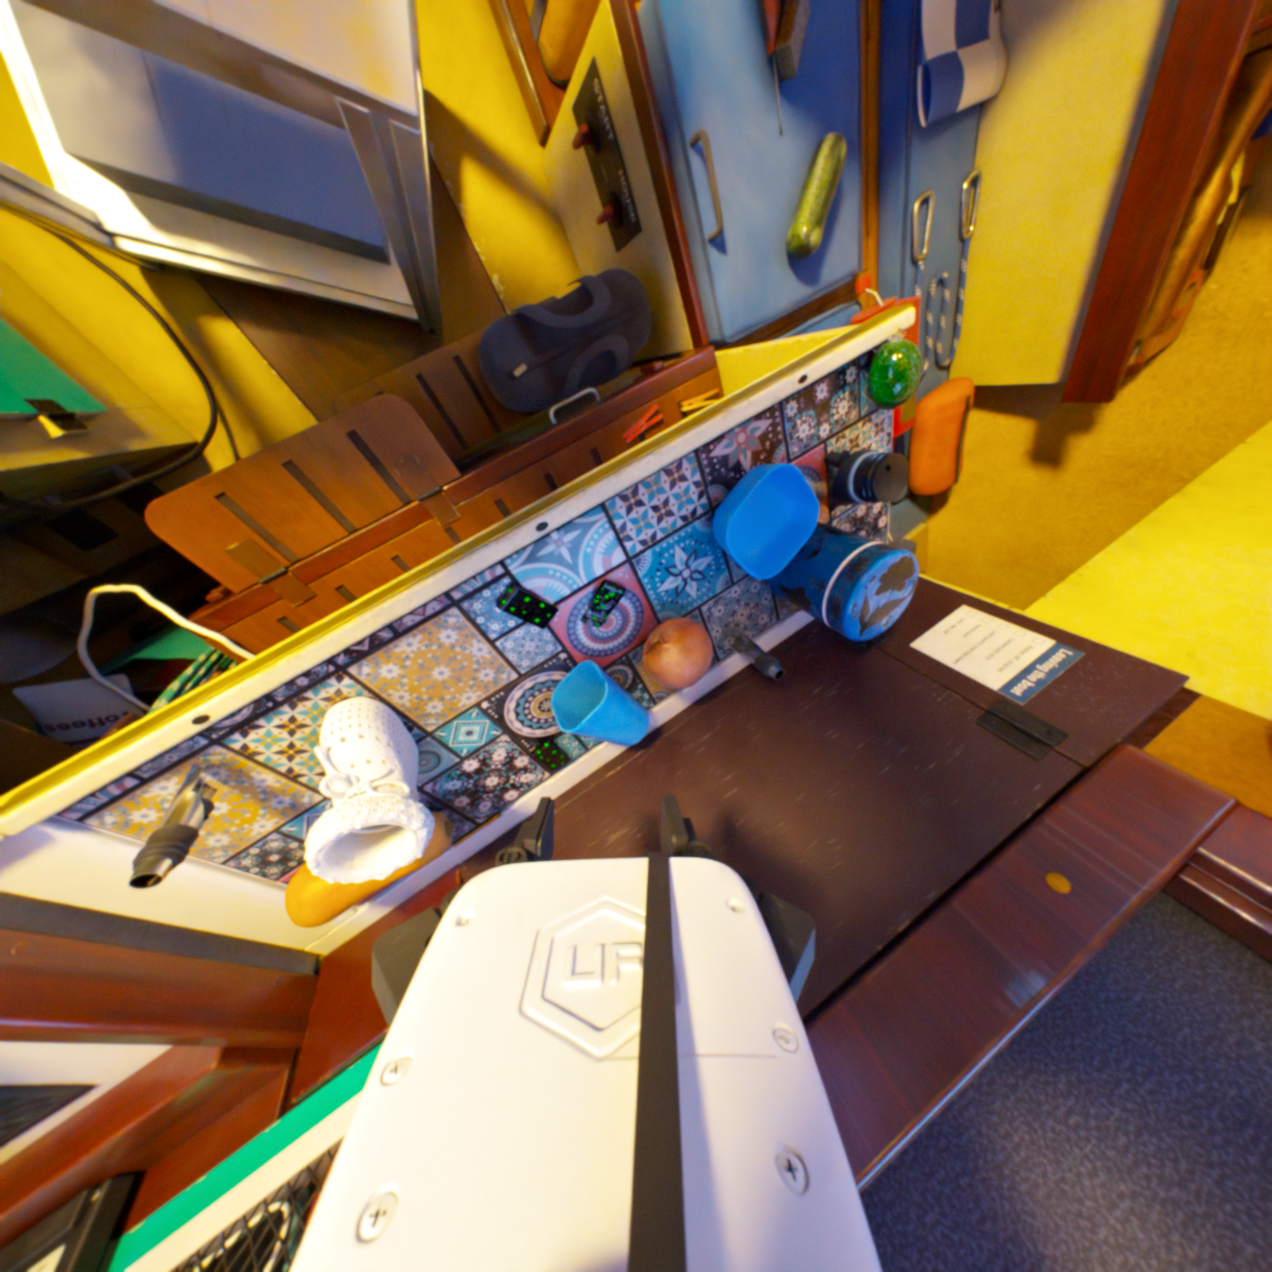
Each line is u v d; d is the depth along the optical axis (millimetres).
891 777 350
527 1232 55
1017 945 248
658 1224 51
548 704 398
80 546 668
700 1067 75
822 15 510
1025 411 940
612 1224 56
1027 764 321
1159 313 604
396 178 274
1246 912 239
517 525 292
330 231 567
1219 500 454
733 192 558
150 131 471
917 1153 238
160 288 671
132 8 163
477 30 691
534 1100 69
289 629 521
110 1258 304
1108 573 437
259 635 508
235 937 384
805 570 396
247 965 361
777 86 516
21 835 255
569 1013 85
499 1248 54
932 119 609
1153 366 777
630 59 487
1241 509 436
